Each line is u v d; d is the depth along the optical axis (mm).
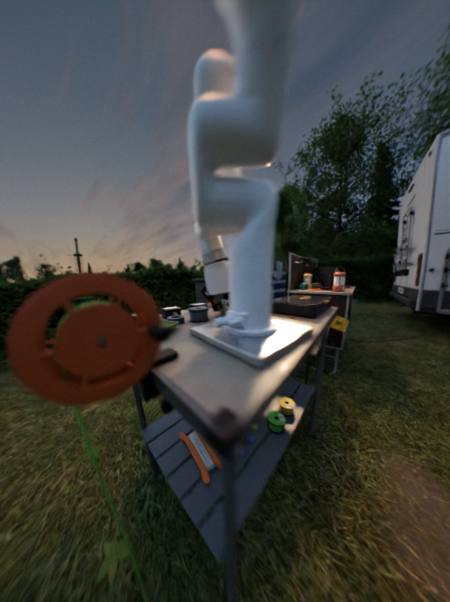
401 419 802
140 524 468
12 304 1564
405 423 774
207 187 249
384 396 982
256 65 162
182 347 300
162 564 384
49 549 404
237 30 155
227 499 200
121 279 147
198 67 219
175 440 514
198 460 440
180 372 216
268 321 319
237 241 291
